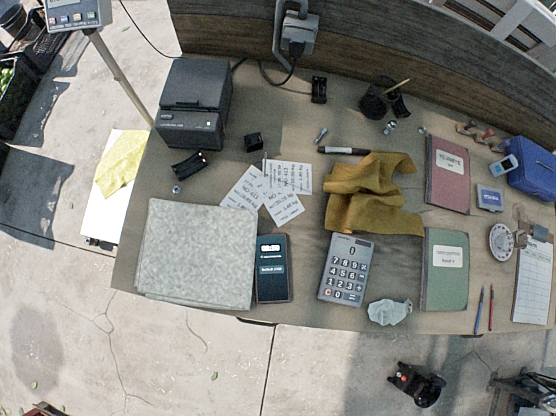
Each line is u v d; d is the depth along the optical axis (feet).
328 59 2.123
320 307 1.871
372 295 1.917
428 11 1.405
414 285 1.957
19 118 4.400
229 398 3.796
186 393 3.749
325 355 4.074
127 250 1.836
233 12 1.739
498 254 2.046
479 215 2.141
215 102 1.712
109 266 4.070
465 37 1.500
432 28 1.533
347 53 2.008
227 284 1.807
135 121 4.652
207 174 2.007
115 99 4.724
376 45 1.850
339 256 1.906
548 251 2.131
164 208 1.864
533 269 2.067
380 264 1.971
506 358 4.245
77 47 4.972
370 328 1.863
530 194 2.248
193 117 1.726
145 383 3.712
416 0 1.367
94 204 3.858
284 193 1.979
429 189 2.090
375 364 4.092
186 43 2.107
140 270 1.789
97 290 3.962
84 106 4.644
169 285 1.769
